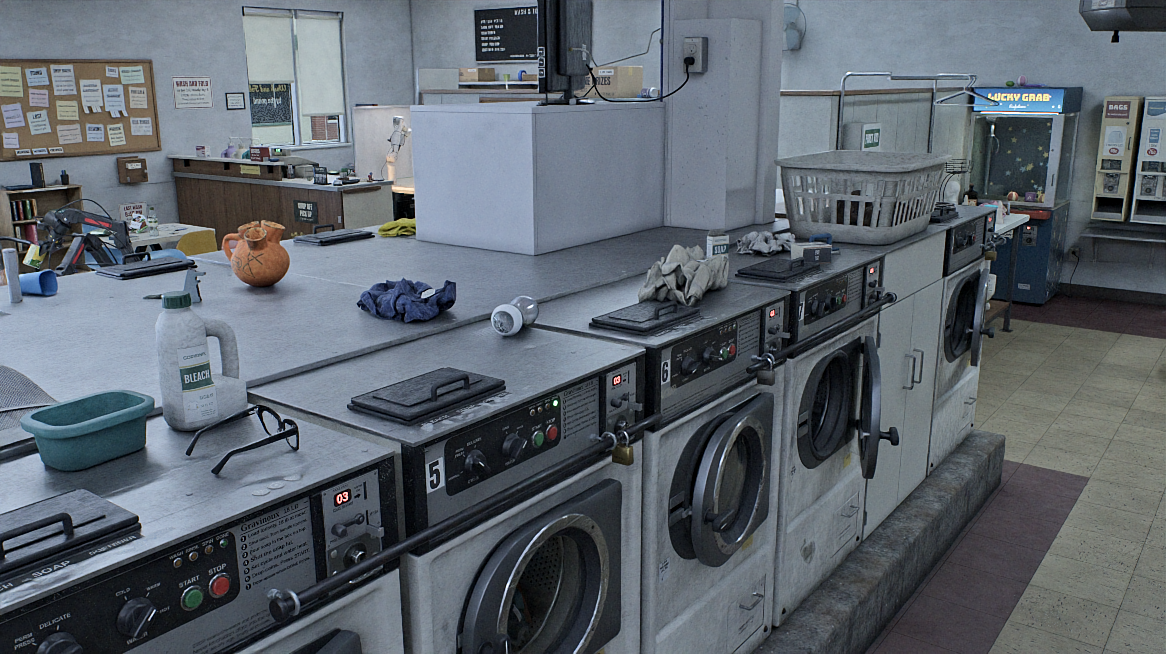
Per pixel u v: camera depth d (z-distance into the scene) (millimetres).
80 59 9083
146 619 1151
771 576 2745
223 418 1574
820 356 2832
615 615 2036
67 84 9030
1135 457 4747
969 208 4138
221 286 2582
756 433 2442
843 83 5718
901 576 3361
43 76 8846
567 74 2989
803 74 9350
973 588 3542
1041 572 3651
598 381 1902
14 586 1072
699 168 3448
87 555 1143
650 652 2232
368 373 1854
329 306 2345
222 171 9509
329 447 1481
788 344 2632
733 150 3404
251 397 1754
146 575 1173
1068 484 4440
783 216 3771
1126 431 5098
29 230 8784
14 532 1103
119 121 9482
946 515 3734
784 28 9035
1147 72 7632
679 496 2251
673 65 3426
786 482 2732
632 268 2790
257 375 1798
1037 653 3135
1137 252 7935
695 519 2193
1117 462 4688
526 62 11343
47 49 8854
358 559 1426
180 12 9834
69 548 1144
